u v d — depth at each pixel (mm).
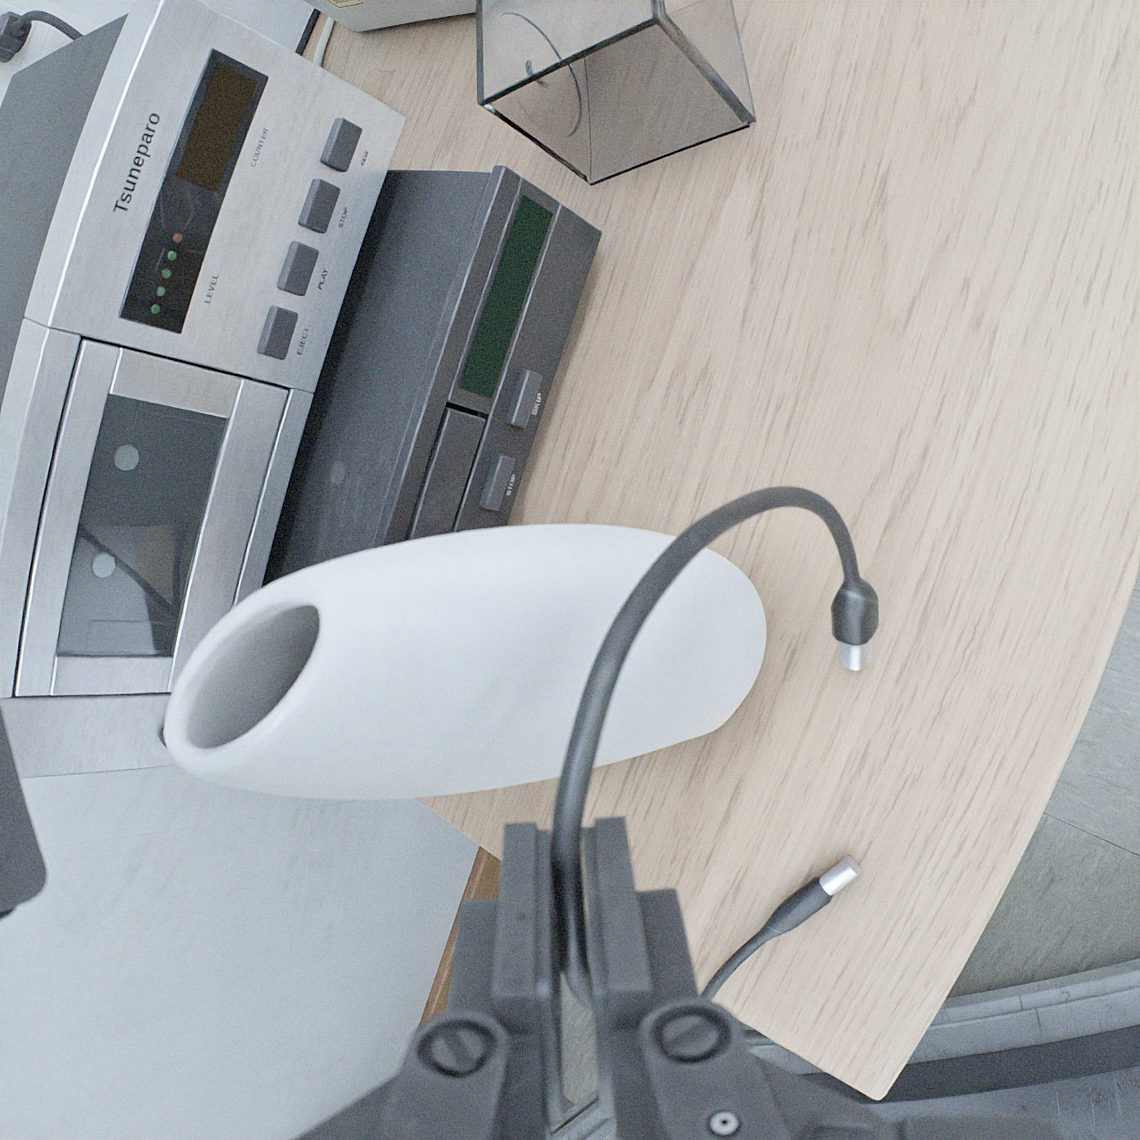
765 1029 268
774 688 280
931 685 248
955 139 250
